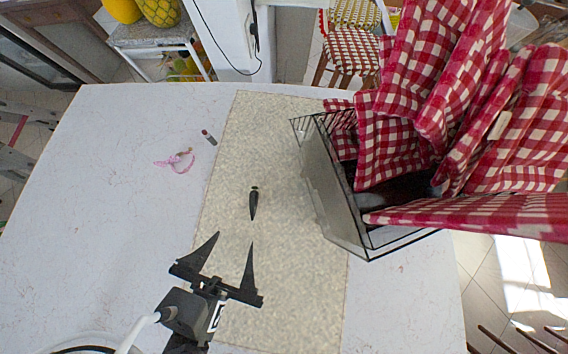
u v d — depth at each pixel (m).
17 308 0.281
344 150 0.211
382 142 0.176
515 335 0.803
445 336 0.271
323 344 0.271
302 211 0.350
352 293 0.302
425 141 0.170
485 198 0.120
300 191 0.363
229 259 0.320
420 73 0.125
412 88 0.135
